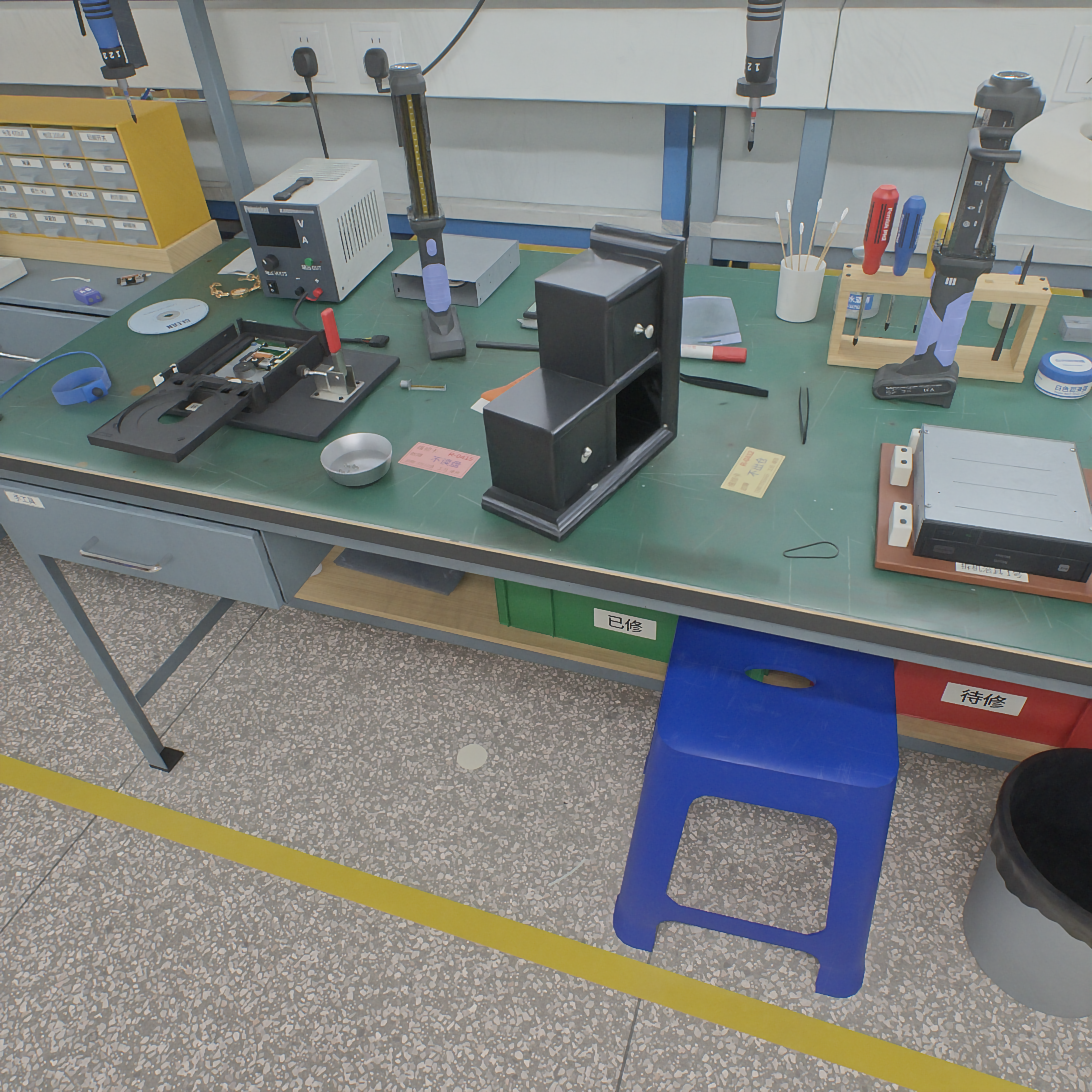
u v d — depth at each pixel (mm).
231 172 1486
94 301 1428
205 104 1620
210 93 1402
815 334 1153
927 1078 1123
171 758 1572
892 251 1351
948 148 1261
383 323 1247
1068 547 729
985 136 755
